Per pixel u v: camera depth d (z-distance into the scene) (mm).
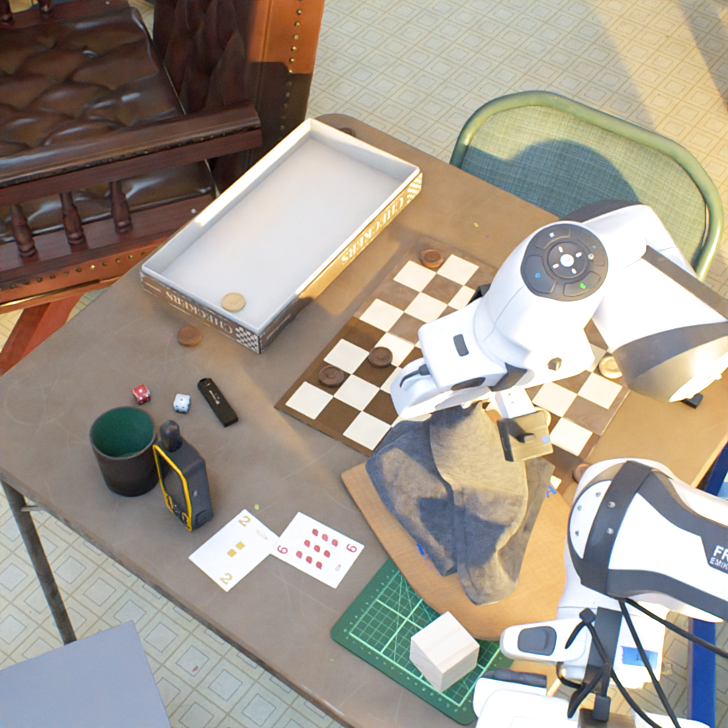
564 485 1440
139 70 2283
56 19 2399
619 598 927
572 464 1459
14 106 2235
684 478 1451
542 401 1520
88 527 1403
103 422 1405
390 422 1497
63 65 2298
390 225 1720
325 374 1536
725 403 1523
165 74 2282
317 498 1429
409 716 1260
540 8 3282
